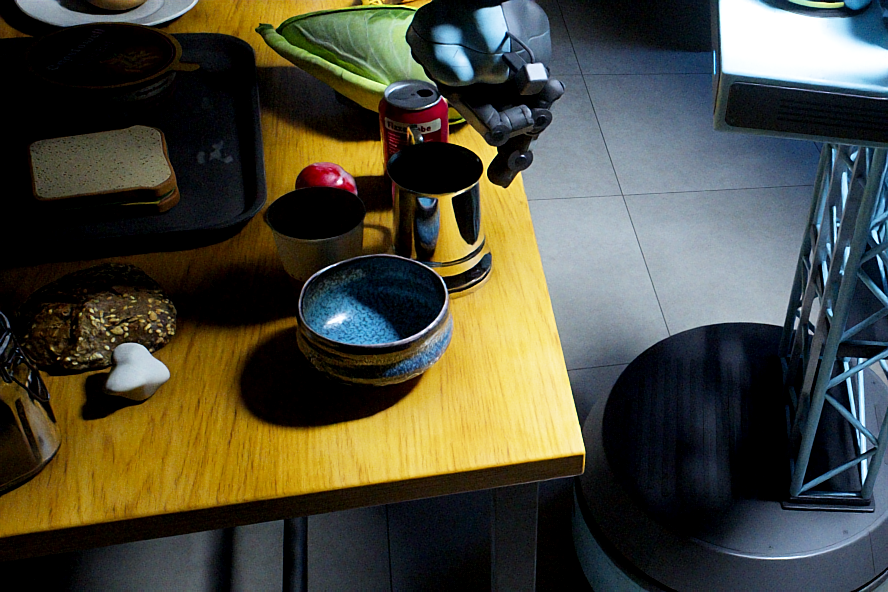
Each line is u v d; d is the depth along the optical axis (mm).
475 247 1050
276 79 1276
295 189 1080
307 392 929
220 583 1779
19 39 1203
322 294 950
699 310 2518
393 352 895
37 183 1012
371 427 914
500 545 1056
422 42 896
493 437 931
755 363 1985
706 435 1829
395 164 1012
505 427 942
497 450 921
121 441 857
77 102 1120
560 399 978
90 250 1008
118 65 1145
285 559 1563
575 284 2505
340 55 1198
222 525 845
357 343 962
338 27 1207
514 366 998
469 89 919
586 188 2795
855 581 1740
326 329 959
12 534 782
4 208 1024
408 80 1111
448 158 1049
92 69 1131
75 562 1759
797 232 2824
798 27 1276
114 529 810
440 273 1037
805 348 1750
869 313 1628
